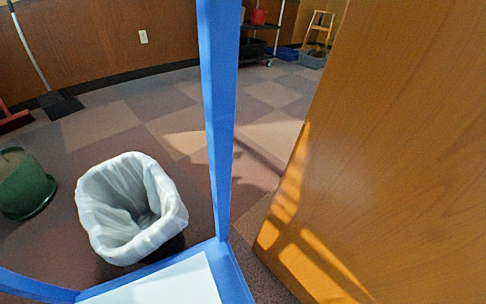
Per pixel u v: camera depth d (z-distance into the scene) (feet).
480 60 0.285
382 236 0.698
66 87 4.440
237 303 1.246
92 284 1.727
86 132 3.569
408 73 0.414
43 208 2.232
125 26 4.664
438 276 0.565
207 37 0.406
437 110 0.400
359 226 0.769
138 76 5.752
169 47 5.937
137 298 0.969
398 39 0.395
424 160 0.473
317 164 0.792
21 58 3.332
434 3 0.303
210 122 0.604
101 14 4.092
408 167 0.516
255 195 2.789
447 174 0.438
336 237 0.919
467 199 0.416
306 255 1.243
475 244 0.428
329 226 0.921
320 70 8.148
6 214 2.029
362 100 0.534
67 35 3.824
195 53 6.765
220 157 0.738
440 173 0.452
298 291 1.699
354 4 0.425
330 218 0.888
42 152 3.043
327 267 1.114
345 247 0.901
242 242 2.246
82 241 2.037
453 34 0.305
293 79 6.818
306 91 6.041
